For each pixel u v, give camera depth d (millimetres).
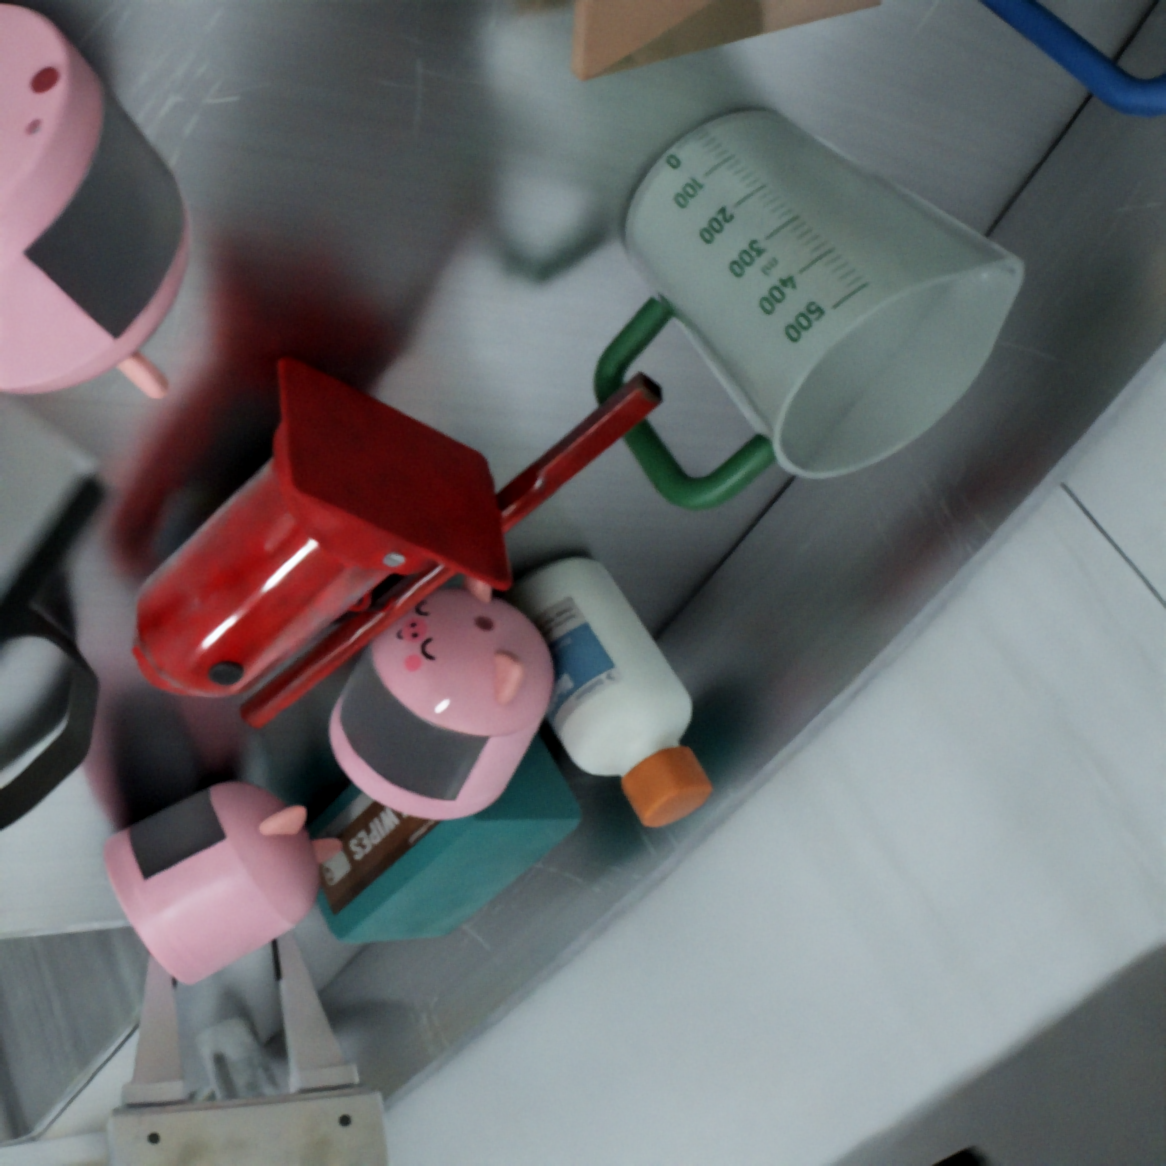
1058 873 557
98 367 382
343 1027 987
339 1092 671
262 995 986
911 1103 606
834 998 657
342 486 484
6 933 799
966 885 598
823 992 663
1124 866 528
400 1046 928
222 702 678
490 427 584
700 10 403
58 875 761
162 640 551
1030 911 566
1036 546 583
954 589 608
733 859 726
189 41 413
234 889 674
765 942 700
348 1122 648
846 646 651
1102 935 533
